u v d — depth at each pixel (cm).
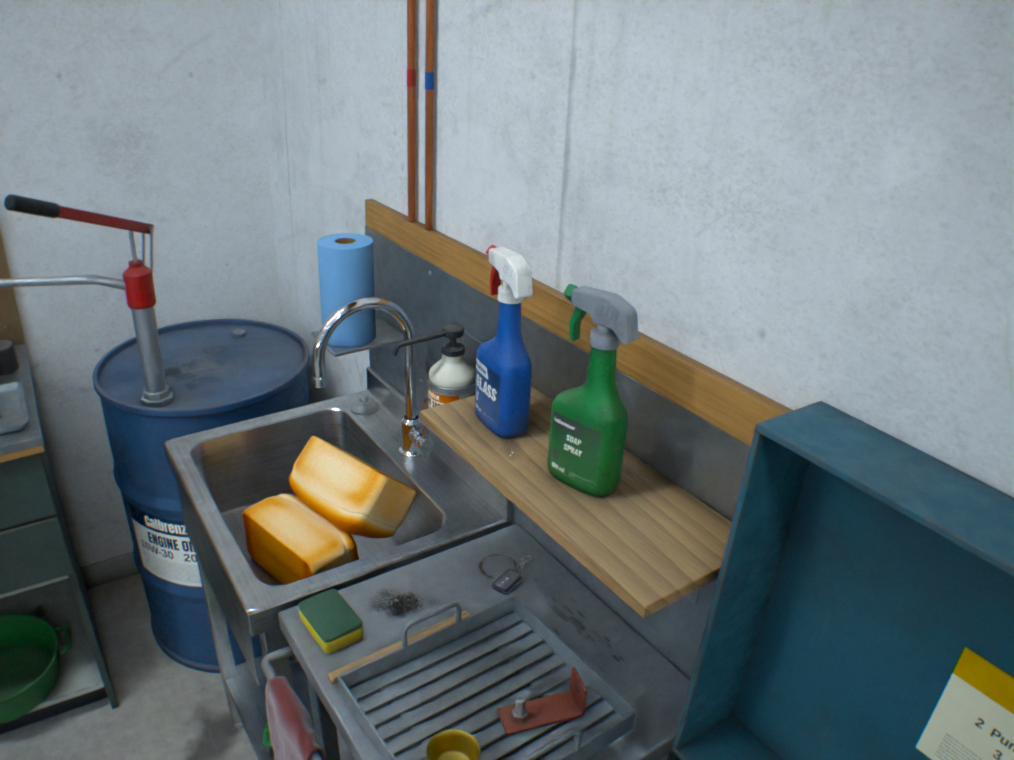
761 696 95.8
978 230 64.1
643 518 94.9
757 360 88.9
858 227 74.2
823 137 75.1
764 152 81.6
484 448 108.5
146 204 209.7
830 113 73.8
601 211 106.2
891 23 66.2
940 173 65.9
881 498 65.0
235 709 194.8
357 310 139.9
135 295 168.4
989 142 61.5
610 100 99.7
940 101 64.3
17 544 166.7
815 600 86.2
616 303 88.7
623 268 105.0
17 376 184.7
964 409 68.7
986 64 60.1
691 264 94.3
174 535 194.1
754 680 96.4
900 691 78.2
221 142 214.8
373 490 142.1
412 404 155.4
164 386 181.5
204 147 212.6
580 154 107.2
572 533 91.8
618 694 99.8
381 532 146.3
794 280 82.1
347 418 175.6
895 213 70.5
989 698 69.5
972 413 68.1
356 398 181.3
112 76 191.7
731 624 89.0
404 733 98.2
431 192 142.8
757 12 77.9
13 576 168.8
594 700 102.3
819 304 80.1
